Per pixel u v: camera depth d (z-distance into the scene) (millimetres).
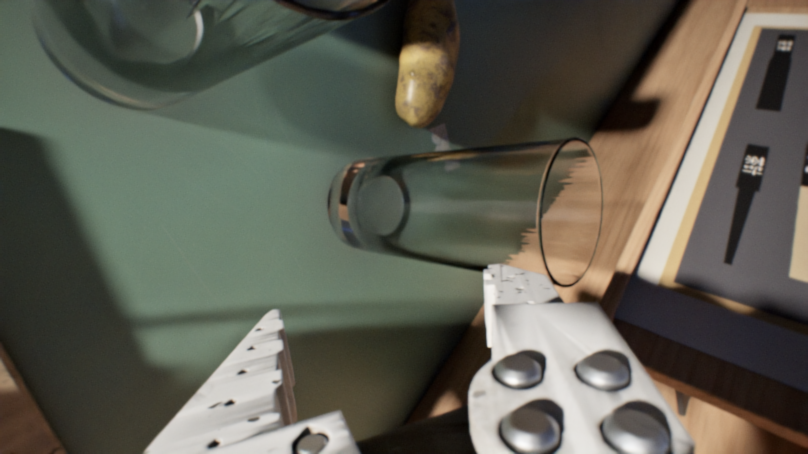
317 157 248
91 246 174
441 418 54
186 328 204
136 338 189
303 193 244
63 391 171
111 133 175
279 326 97
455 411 55
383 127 284
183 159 196
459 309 366
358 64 264
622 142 503
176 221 196
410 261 315
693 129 295
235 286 219
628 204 412
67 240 168
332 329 268
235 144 213
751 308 198
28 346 162
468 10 338
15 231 157
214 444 58
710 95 327
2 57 150
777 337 187
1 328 156
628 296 215
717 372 182
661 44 677
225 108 208
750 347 186
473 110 355
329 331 266
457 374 342
